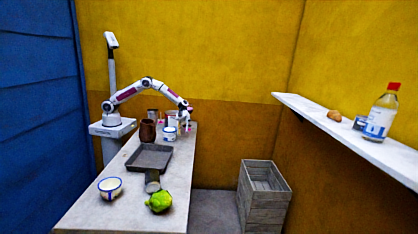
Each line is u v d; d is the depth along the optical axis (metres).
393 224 0.851
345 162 1.137
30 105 1.377
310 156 1.498
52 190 1.672
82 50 1.827
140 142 1.521
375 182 0.941
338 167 1.191
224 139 2.182
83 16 1.733
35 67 1.385
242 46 1.859
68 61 1.708
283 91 2.019
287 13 1.774
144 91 1.976
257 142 2.207
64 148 1.765
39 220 1.577
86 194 0.965
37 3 1.366
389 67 0.914
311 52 1.587
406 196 0.806
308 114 1.148
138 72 1.911
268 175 2.137
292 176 1.757
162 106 2.034
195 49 1.856
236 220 1.981
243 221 1.818
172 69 1.912
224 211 2.082
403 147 0.794
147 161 1.283
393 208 0.853
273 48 1.873
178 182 1.117
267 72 1.949
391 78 0.901
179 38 1.819
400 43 0.876
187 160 1.347
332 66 1.314
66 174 1.833
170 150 1.416
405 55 0.850
